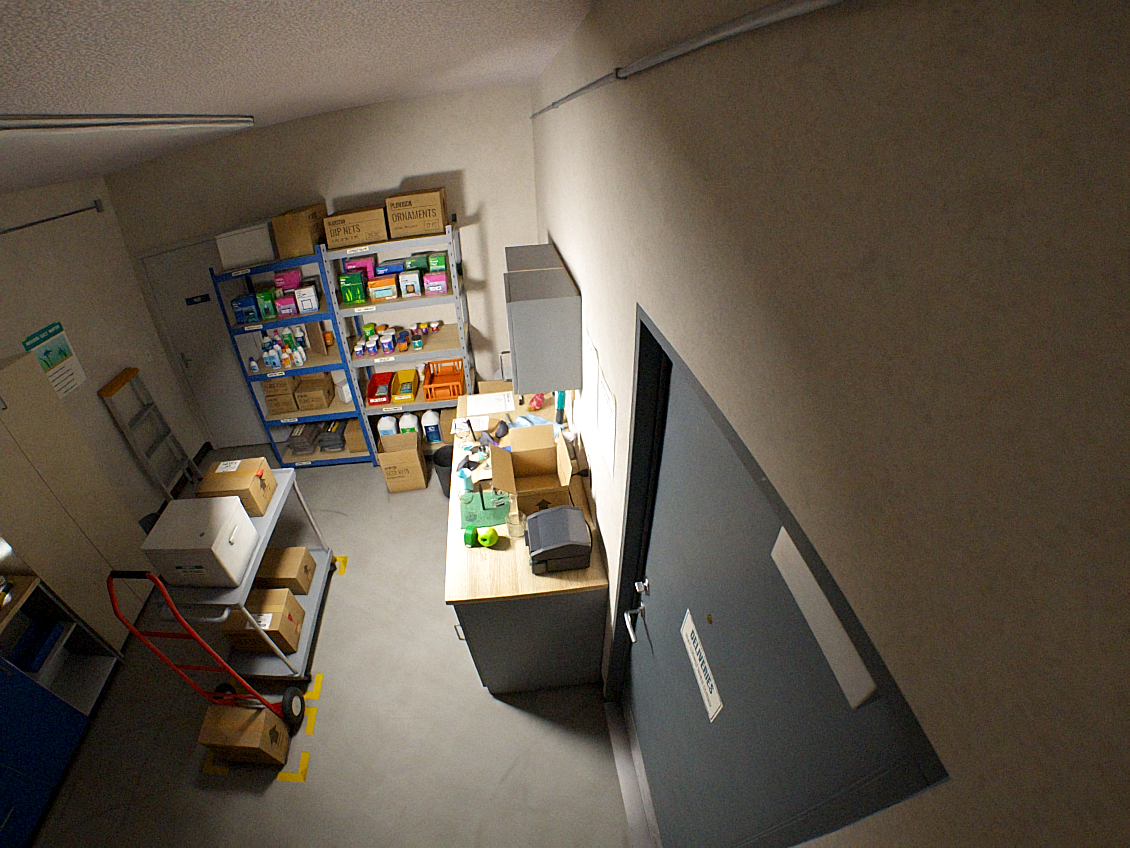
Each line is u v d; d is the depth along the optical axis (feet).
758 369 1.706
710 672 2.965
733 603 2.588
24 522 5.223
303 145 8.987
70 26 1.487
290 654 7.079
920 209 0.808
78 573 6.207
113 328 8.932
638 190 2.873
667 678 4.079
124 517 7.730
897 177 0.851
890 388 1.008
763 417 1.705
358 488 11.603
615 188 3.431
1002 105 0.545
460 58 5.114
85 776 4.866
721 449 2.667
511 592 5.577
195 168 8.658
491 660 6.439
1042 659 0.565
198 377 11.733
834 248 1.147
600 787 5.741
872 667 1.071
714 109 1.659
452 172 9.982
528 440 7.087
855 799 1.057
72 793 4.594
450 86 7.841
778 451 1.612
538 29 3.871
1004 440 0.678
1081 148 0.438
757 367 1.712
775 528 2.081
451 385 12.120
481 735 6.496
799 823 1.347
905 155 0.808
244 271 8.912
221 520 5.699
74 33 1.572
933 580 0.869
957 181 0.691
